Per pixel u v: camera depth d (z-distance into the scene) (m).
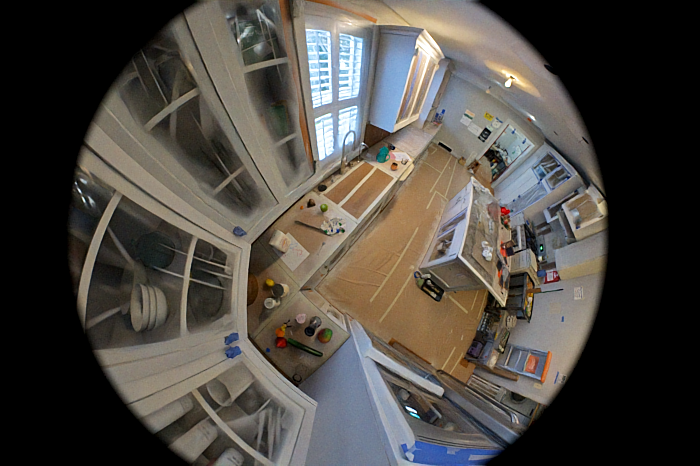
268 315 0.881
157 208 0.172
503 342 0.823
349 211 1.244
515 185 1.773
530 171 1.229
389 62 0.567
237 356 0.344
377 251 2.030
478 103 1.566
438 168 2.931
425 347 1.409
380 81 0.765
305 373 0.704
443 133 3.070
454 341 1.379
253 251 1.087
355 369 0.434
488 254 0.984
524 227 1.272
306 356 0.766
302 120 0.444
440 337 1.445
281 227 1.179
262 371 0.360
